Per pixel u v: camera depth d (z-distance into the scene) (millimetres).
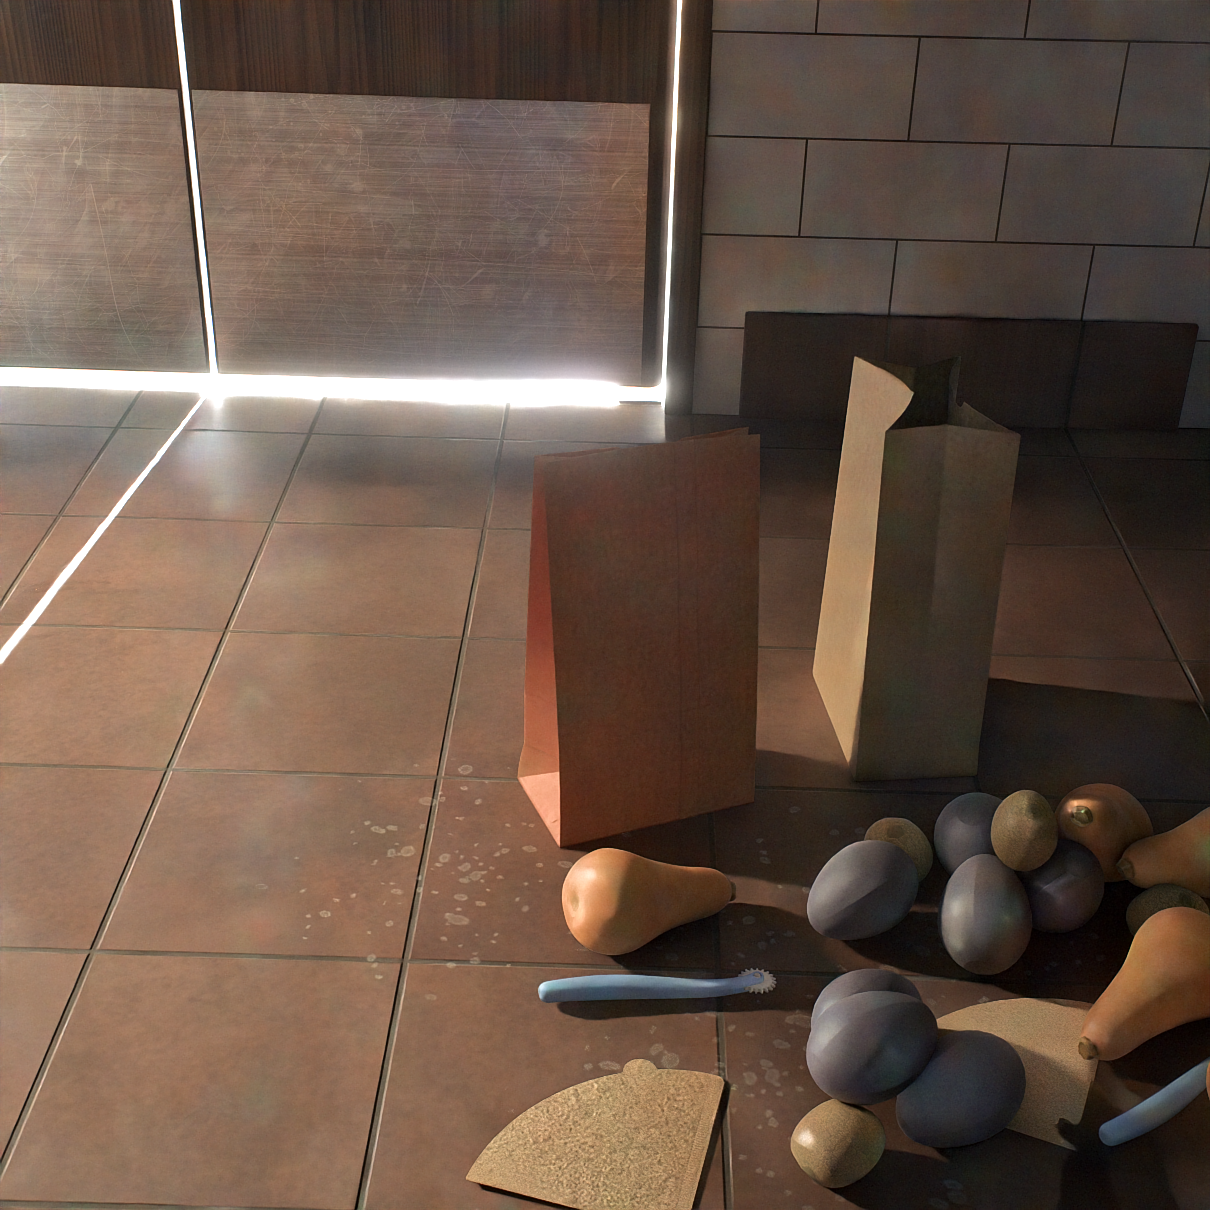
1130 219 1753
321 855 1200
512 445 1790
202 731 1327
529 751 1254
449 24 1710
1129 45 1668
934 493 1192
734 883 1184
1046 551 1614
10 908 1145
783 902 1168
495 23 1709
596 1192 948
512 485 1709
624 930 1083
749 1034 1059
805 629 1481
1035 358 1818
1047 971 1115
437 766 1294
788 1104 1011
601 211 1799
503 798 1262
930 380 1275
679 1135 985
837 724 1340
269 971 1098
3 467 1717
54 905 1149
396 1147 976
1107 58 1675
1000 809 1105
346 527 1624
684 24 1663
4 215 1816
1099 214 1751
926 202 1748
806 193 1746
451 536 1613
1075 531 1651
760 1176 964
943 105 1700
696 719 1214
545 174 1781
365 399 1884
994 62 1678
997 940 1080
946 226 1760
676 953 1121
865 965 1115
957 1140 964
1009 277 1785
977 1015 1076
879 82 1690
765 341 1815
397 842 1214
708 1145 982
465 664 1420
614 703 1181
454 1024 1061
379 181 1789
